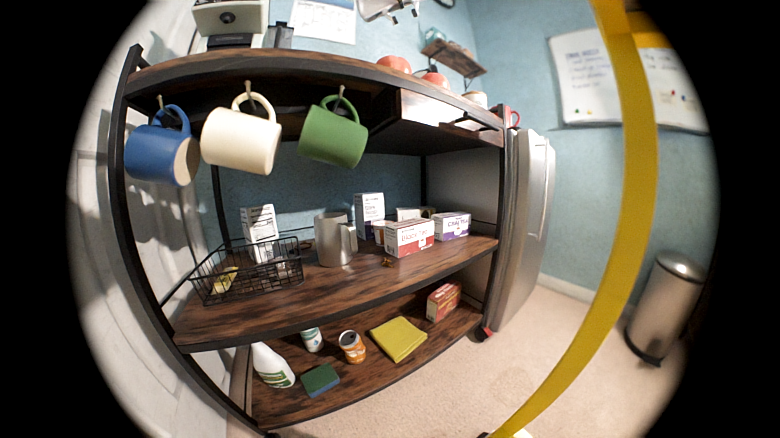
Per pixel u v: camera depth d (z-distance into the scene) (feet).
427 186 2.955
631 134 0.201
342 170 2.154
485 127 1.154
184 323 0.492
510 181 1.640
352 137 0.762
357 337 1.404
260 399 0.866
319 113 0.667
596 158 1.797
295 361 1.351
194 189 1.223
